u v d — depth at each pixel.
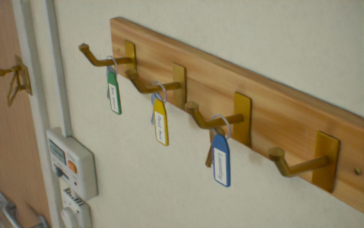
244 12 0.474
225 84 0.504
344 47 0.397
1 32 1.085
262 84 0.463
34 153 1.165
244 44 0.488
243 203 0.569
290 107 0.441
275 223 0.534
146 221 0.790
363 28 0.378
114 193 0.858
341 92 0.413
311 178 0.448
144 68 0.620
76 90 0.853
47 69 0.932
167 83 0.555
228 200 0.591
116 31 0.648
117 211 0.872
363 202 0.409
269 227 0.544
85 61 0.789
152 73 0.609
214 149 0.494
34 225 1.255
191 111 0.445
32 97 1.000
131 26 0.621
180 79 0.559
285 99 0.443
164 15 0.580
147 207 0.772
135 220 0.823
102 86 0.768
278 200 0.518
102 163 0.860
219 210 0.613
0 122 1.327
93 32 0.737
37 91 0.974
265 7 0.451
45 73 0.947
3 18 1.045
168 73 0.581
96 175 0.899
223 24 0.503
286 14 0.434
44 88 0.977
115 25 0.645
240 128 0.501
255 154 0.525
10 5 0.987
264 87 0.461
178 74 0.559
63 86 0.883
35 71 0.956
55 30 0.835
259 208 0.548
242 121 0.494
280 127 0.459
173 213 0.710
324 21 0.405
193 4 0.531
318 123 0.421
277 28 0.447
